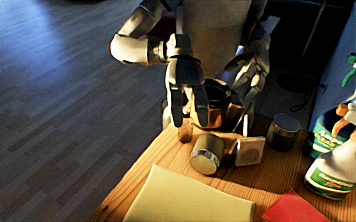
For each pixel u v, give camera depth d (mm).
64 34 2935
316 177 500
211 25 665
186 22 666
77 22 3226
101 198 1345
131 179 542
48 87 2114
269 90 2159
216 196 510
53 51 2607
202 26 664
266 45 693
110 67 2386
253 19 817
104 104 1958
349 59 458
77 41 2800
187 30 681
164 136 643
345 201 514
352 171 455
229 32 700
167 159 586
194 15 647
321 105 1603
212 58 750
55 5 3710
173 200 502
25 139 1657
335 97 1270
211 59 752
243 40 2010
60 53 2577
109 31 3029
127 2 3893
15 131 1711
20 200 1325
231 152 596
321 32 2152
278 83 2230
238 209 489
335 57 1827
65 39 2833
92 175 1456
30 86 2119
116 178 1445
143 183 535
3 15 3344
